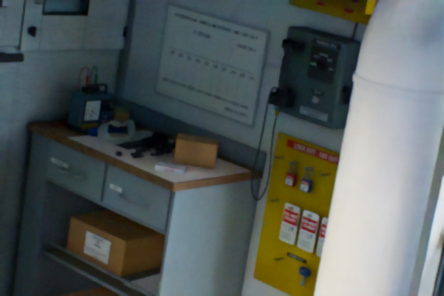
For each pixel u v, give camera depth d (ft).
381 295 4.117
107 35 14.973
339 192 4.130
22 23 13.927
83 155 13.801
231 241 13.845
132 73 15.281
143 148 14.023
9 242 14.822
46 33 14.221
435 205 12.358
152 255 14.519
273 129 13.425
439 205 12.383
